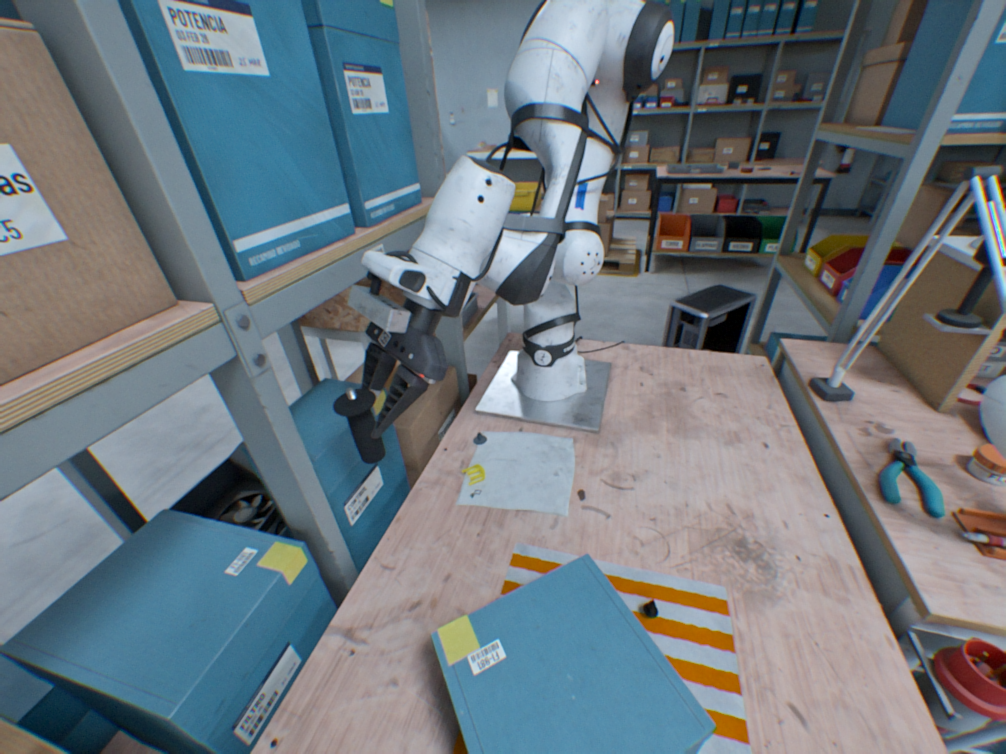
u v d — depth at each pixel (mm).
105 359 306
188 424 2247
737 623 544
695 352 1130
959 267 795
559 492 738
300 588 559
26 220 275
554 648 433
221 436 2152
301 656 578
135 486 1877
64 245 296
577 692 400
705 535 655
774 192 5566
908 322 918
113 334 332
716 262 4148
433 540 666
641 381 1023
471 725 381
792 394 993
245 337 416
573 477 767
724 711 465
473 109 6003
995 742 775
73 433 294
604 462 796
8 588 1482
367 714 476
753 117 5174
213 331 386
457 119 6131
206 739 443
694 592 577
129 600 498
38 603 1431
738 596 573
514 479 768
